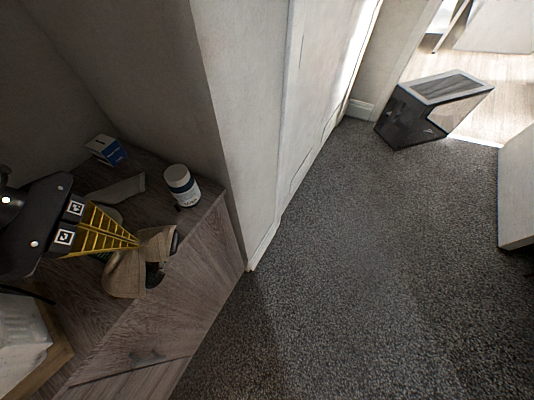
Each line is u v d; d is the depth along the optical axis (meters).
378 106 1.785
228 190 0.587
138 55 0.373
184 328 0.715
